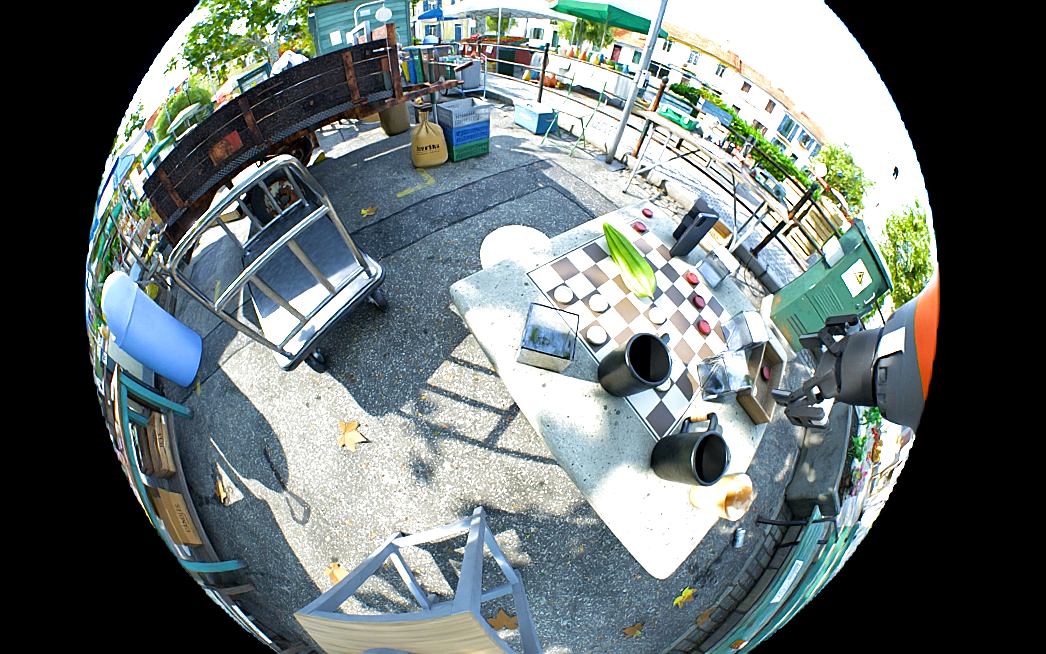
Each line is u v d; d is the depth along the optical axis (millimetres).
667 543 223
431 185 1815
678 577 513
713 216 439
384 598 436
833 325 128
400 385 1009
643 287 433
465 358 1112
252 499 512
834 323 125
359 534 610
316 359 875
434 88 1789
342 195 1712
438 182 1843
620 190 2038
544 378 375
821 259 876
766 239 1497
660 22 974
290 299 861
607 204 1879
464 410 984
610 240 517
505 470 862
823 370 113
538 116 2327
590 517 757
